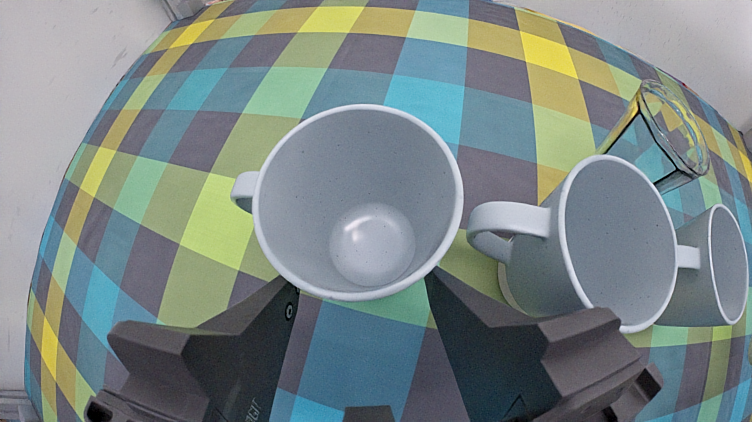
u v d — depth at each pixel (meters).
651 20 0.201
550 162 0.198
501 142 0.208
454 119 0.219
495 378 0.063
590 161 0.092
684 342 0.117
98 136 0.272
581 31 0.279
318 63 0.260
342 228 0.181
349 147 0.131
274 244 0.096
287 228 0.117
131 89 0.304
